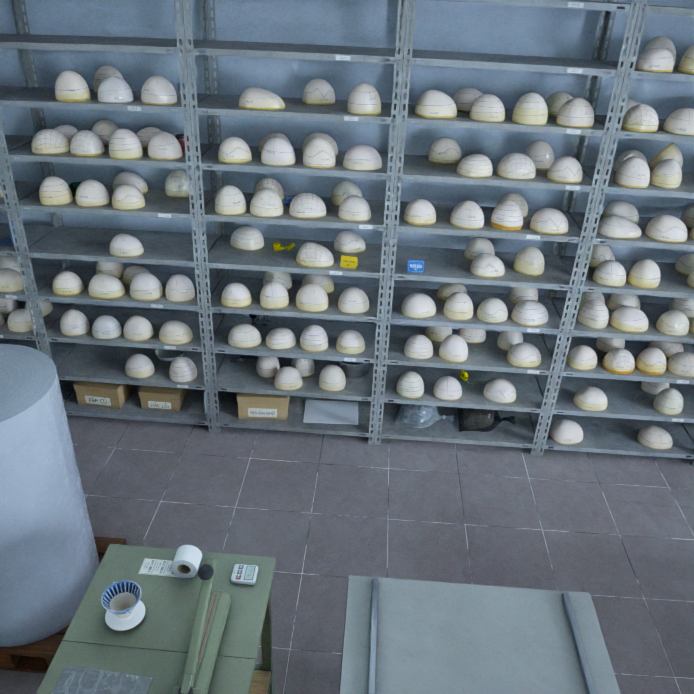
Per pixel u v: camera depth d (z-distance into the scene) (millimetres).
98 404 4200
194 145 3248
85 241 3780
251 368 4178
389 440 4162
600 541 3465
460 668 1960
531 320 3634
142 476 3774
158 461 3895
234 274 4200
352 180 3843
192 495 3655
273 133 3521
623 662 2836
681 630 2988
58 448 2452
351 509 3610
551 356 3914
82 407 4196
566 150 3673
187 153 3271
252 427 4120
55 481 2461
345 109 3266
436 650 2011
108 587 1937
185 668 1698
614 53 3404
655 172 3266
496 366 3787
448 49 3452
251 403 4097
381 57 2990
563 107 3121
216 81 3510
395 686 1902
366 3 3367
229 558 2180
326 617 2991
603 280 3506
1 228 3921
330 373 3952
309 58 3012
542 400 3986
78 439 4043
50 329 3964
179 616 1974
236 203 3426
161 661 1840
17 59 3614
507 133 3649
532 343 4046
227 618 1975
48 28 3522
